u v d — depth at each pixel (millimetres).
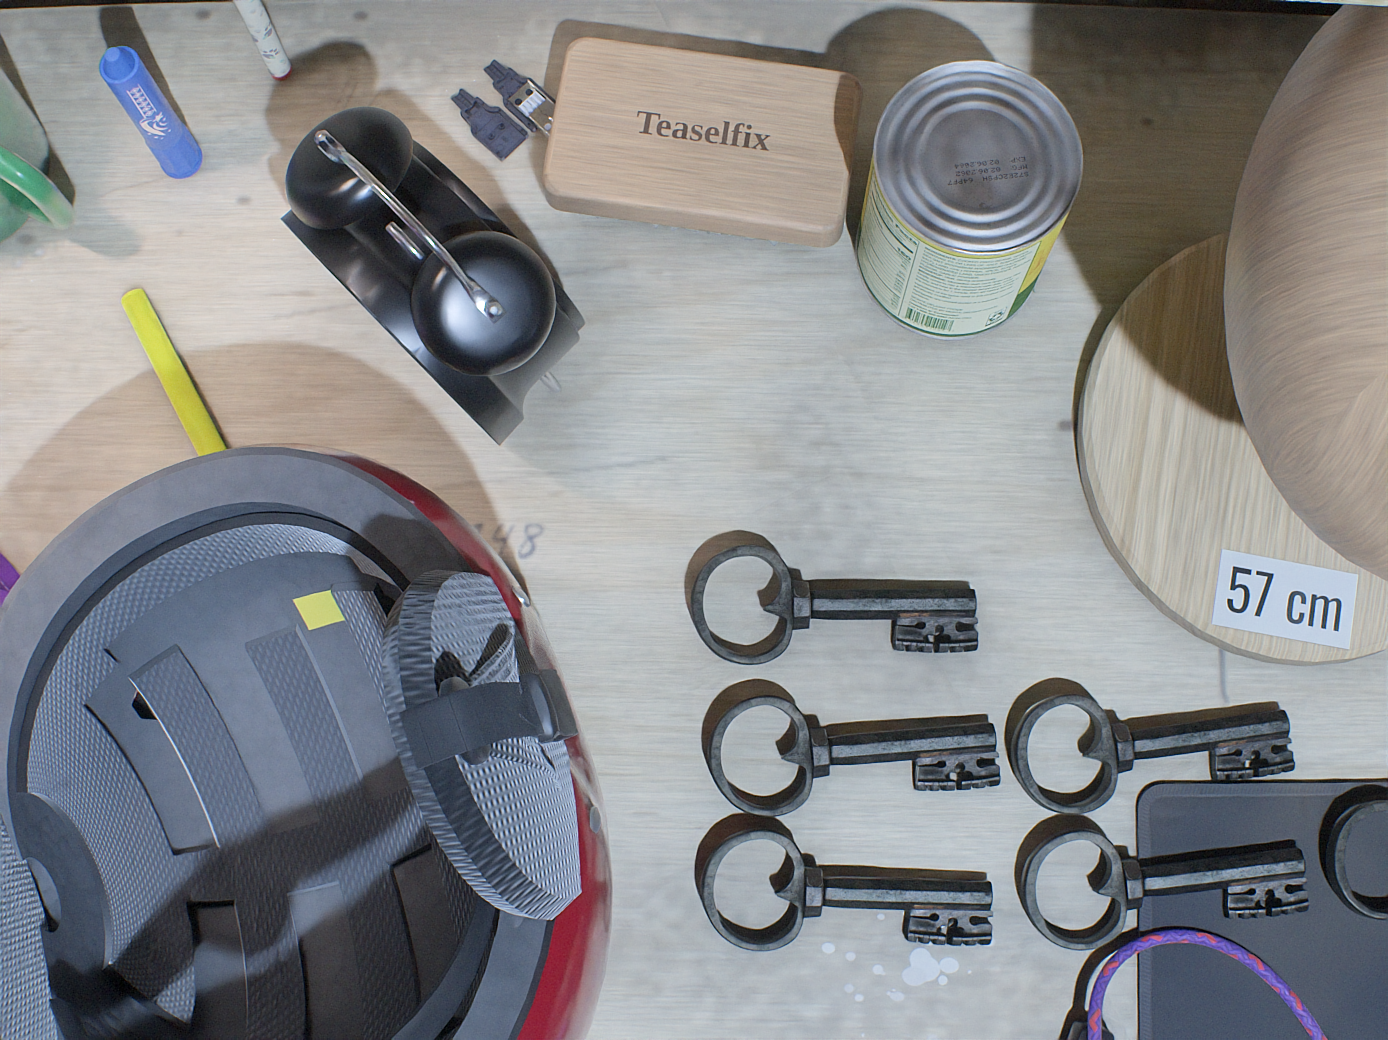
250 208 806
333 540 662
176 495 661
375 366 792
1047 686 764
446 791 533
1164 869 735
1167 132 811
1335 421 524
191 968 686
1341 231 509
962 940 736
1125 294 796
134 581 672
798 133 770
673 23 822
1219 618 750
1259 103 814
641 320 795
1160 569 755
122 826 689
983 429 785
